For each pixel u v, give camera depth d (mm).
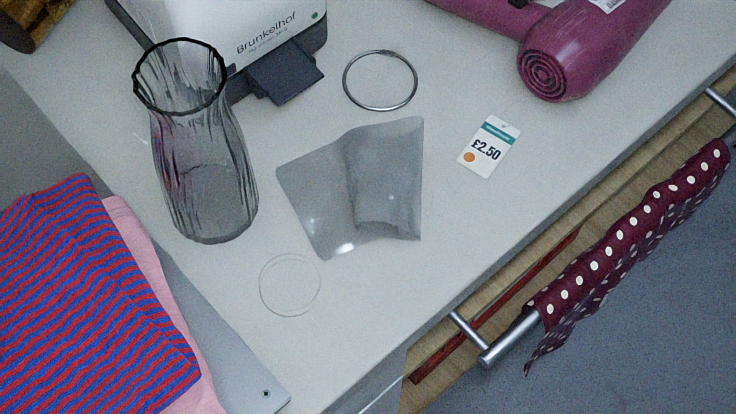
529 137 909
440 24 966
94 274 793
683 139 1837
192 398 755
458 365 1636
